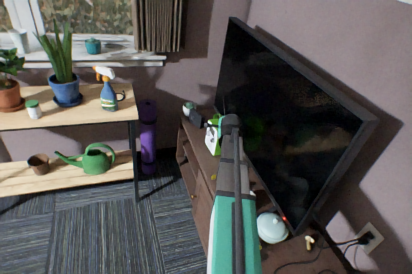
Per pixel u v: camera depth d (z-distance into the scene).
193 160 1.651
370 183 0.917
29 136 1.649
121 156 1.760
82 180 1.546
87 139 1.800
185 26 1.462
